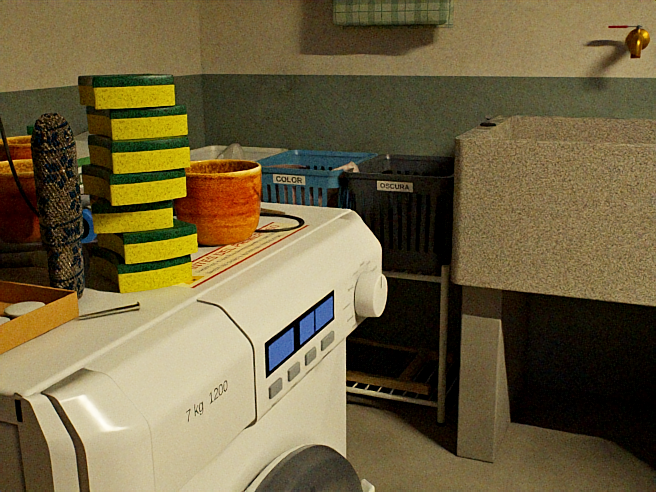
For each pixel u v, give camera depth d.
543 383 2.450
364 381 2.318
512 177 1.753
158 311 0.655
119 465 0.526
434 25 2.234
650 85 2.124
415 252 2.132
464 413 2.008
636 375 2.331
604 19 2.129
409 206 2.281
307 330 0.781
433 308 2.533
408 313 2.572
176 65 2.513
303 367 0.783
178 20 2.501
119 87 0.667
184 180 0.707
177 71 2.522
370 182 2.118
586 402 2.339
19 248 0.809
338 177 2.174
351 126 2.490
